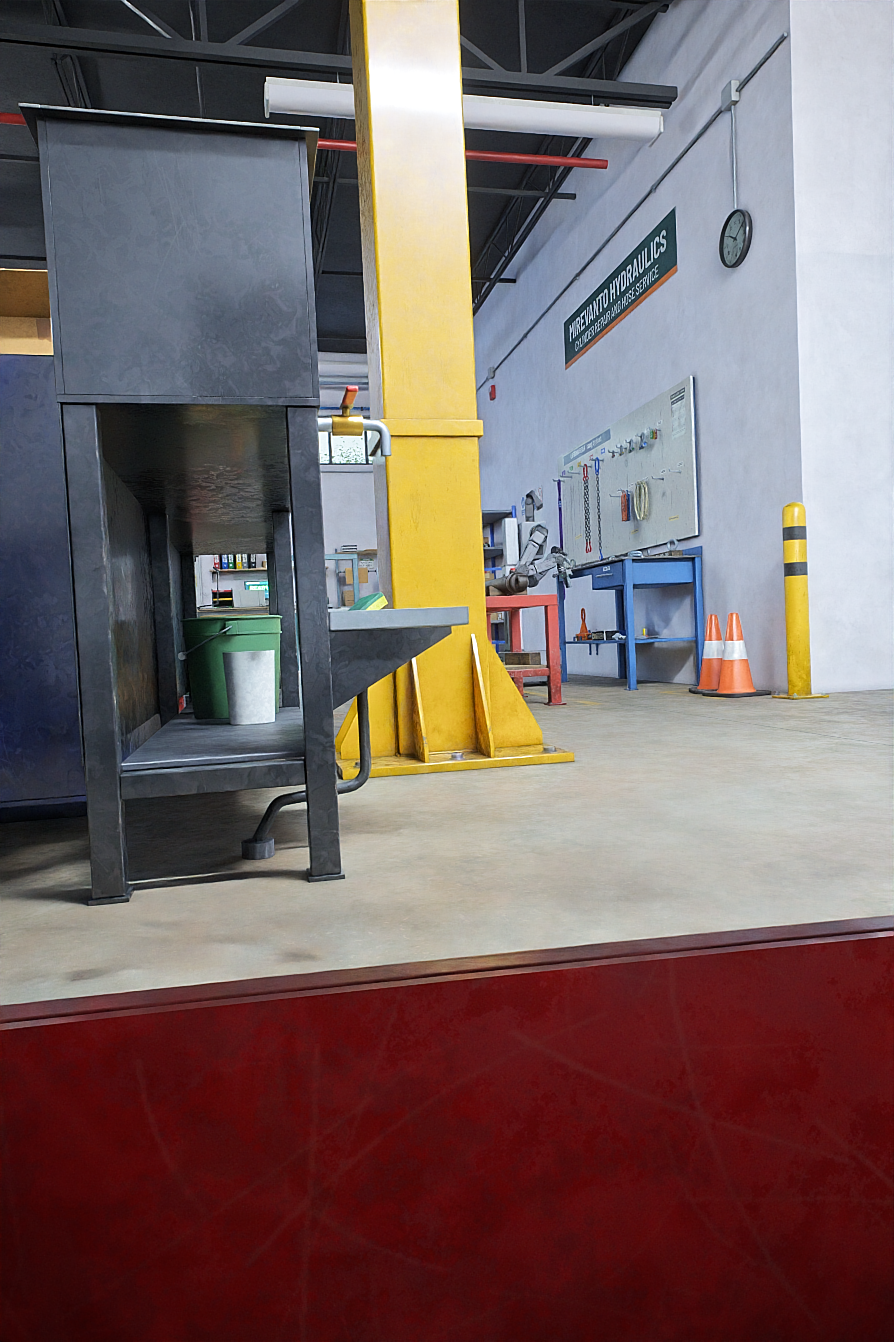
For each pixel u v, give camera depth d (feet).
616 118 18.671
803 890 4.338
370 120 9.029
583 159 22.495
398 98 9.080
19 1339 0.549
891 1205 0.634
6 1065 0.543
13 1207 0.546
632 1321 0.607
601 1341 0.604
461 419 9.298
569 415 26.638
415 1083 0.581
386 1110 0.578
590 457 24.804
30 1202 0.547
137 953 3.886
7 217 27.666
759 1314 0.621
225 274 4.719
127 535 6.822
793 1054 0.620
